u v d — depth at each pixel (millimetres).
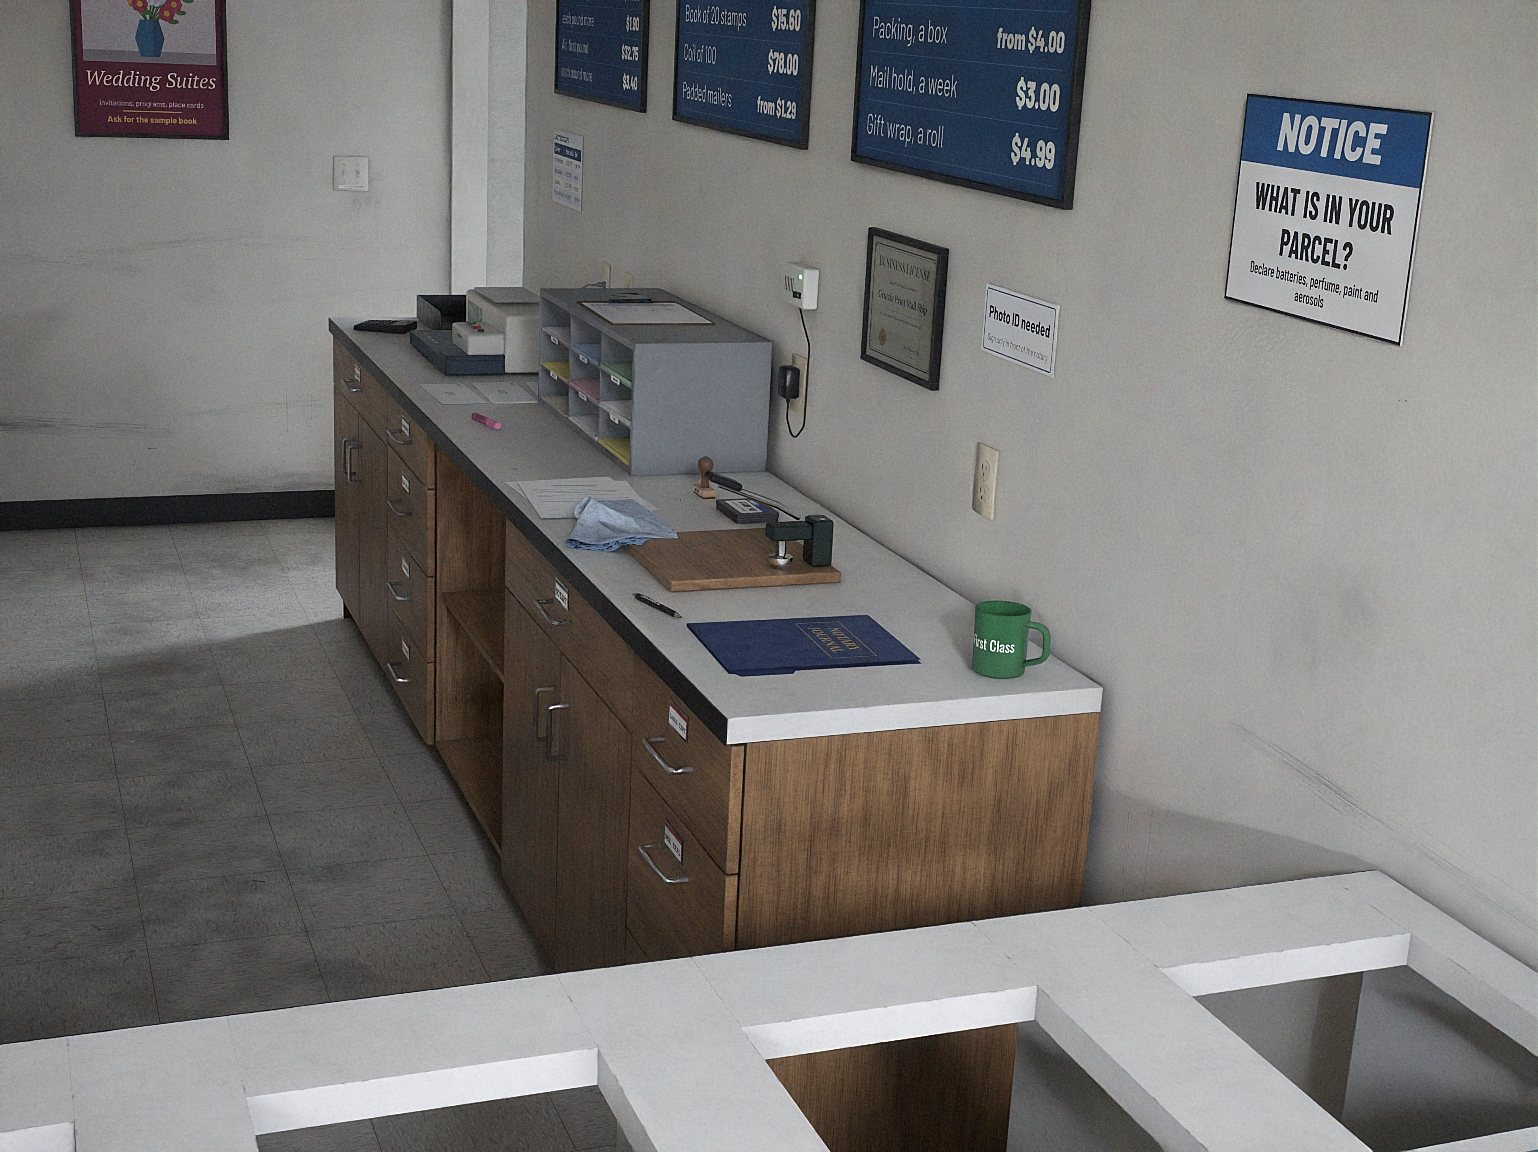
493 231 7029
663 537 3510
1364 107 2312
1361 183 2324
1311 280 2422
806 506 3863
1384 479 2320
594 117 5246
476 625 4426
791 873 2805
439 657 4698
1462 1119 2180
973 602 3330
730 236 4329
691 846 2906
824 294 3856
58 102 6415
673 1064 1819
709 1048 1850
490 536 4661
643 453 4026
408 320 5617
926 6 3350
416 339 5276
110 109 6466
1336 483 2405
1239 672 2616
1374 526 2342
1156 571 2793
